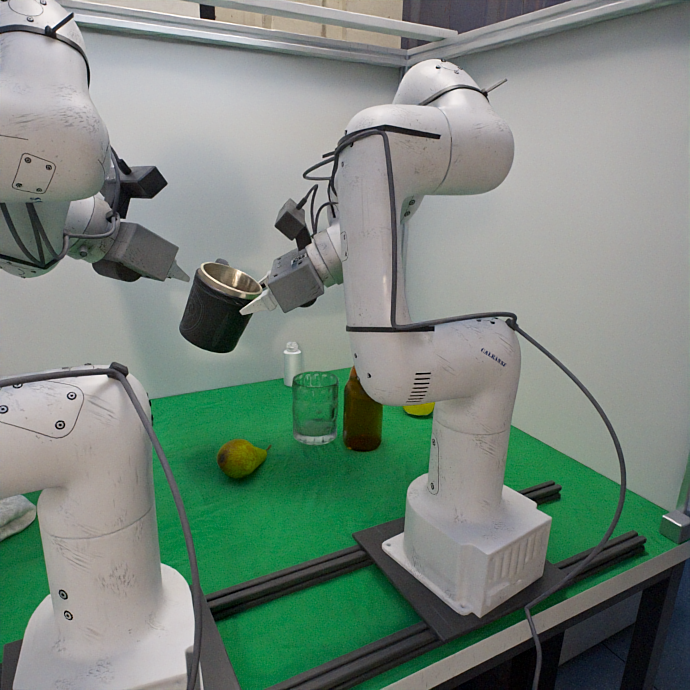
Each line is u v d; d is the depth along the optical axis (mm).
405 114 476
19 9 377
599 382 842
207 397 1108
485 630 559
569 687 1503
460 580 544
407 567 601
